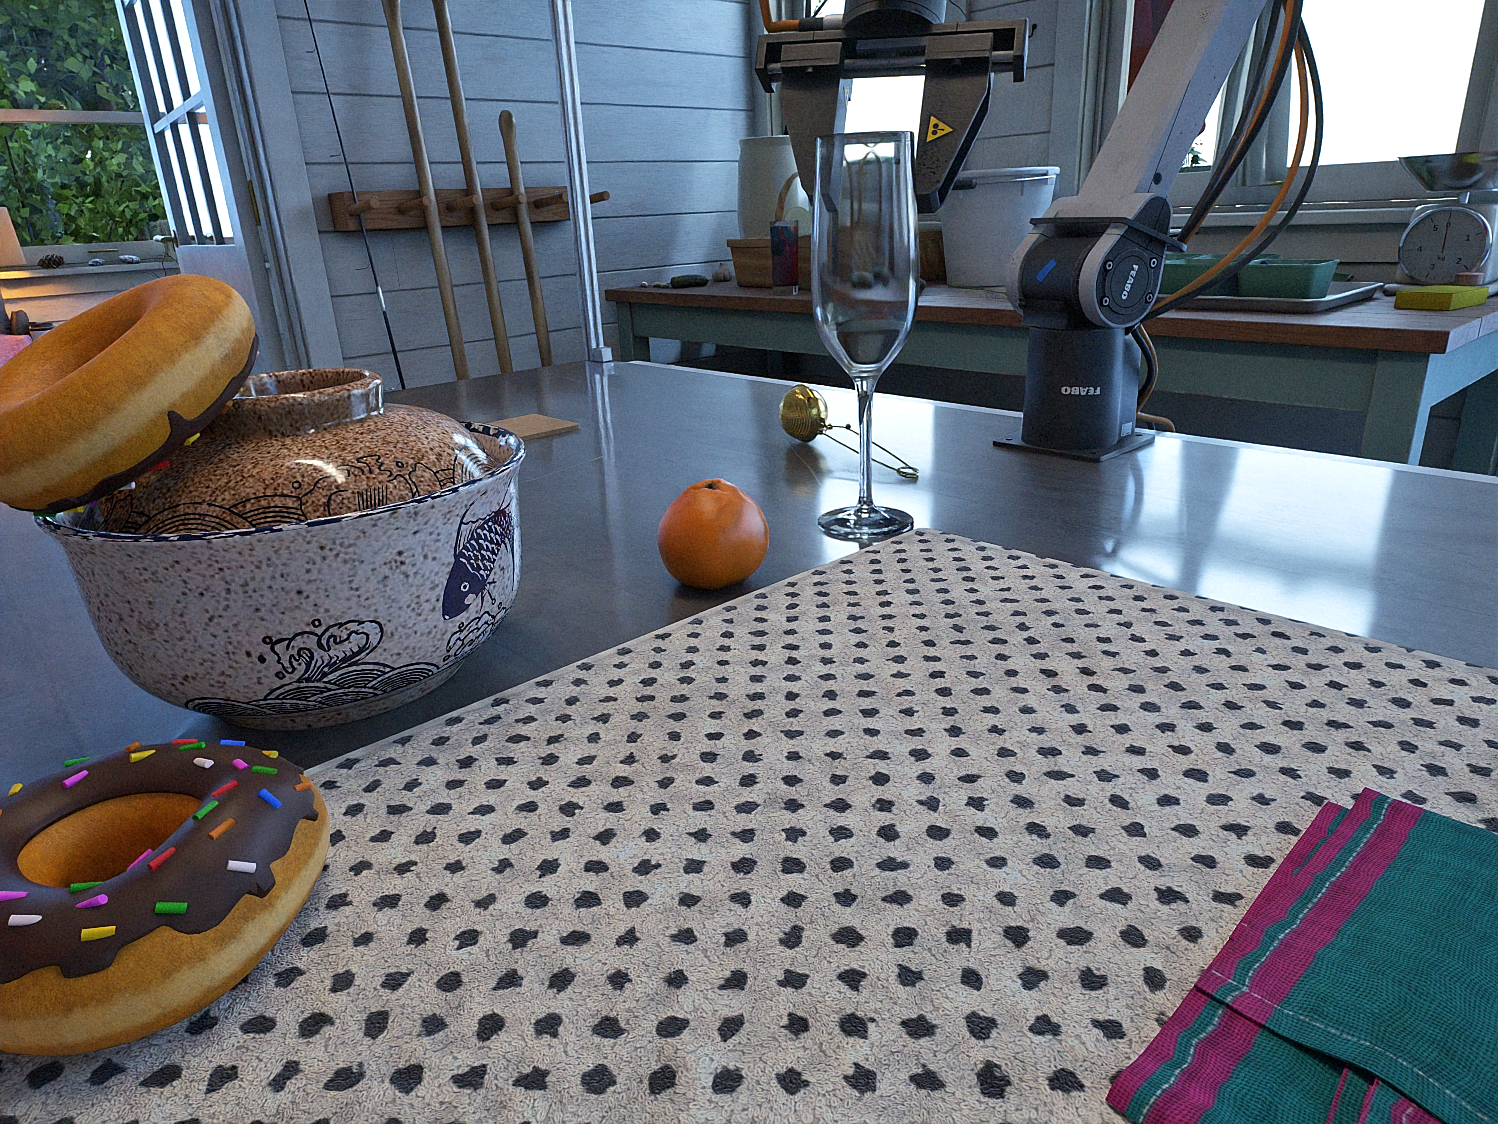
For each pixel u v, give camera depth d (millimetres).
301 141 2030
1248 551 500
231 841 229
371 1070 212
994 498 608
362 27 2059
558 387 1084
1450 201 1718
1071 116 2118
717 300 2208
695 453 758
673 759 327
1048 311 684
